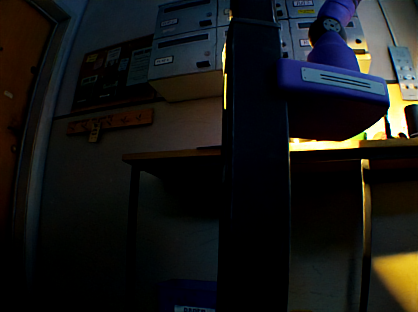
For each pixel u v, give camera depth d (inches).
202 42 51.20
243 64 24.06
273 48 24.76
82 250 60.24
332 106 25.09
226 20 50.96
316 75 23.33
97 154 64.75
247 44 24.61
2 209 60.97
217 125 57.38
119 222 58.91
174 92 57.28
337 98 23.58
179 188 55.74
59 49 73.48
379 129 47.67
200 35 51.86
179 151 42.38
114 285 55.95
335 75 23.55
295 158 38.41
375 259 42.83
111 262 57.37
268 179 21.93
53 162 69.03
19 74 66.63
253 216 21.20
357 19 43.28
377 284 41.55
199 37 51.81
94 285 57.35
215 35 50.77
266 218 21.24
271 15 26.45
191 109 59.96
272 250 20.72
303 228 48.15
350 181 46.68
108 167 62.91
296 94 23.57
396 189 44.37
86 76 71.91
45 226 65.33
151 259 54.93
